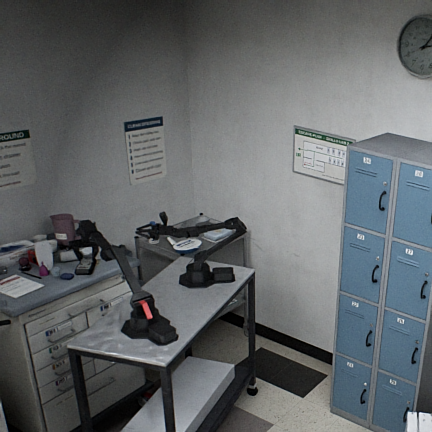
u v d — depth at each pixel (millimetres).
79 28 3080
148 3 3413
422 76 3037
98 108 3315
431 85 3088
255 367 3685
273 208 3901
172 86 3745
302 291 4050
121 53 3347
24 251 2950
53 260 3014
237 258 4229
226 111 3789
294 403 3739
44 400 2855
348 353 3430
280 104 3575
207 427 3156
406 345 3207
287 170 3732
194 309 2901
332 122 3450
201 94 3835
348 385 3525
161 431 2956
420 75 3043
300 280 4021
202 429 3138
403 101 3194
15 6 2767
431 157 2891
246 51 3551
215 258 4337
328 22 3231
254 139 3766
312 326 4126
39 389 2816
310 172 3639
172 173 3957
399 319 3164
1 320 2696
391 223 2968
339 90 3352
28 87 2929
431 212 2839
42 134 3064
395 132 3284
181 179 4047
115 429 3355
